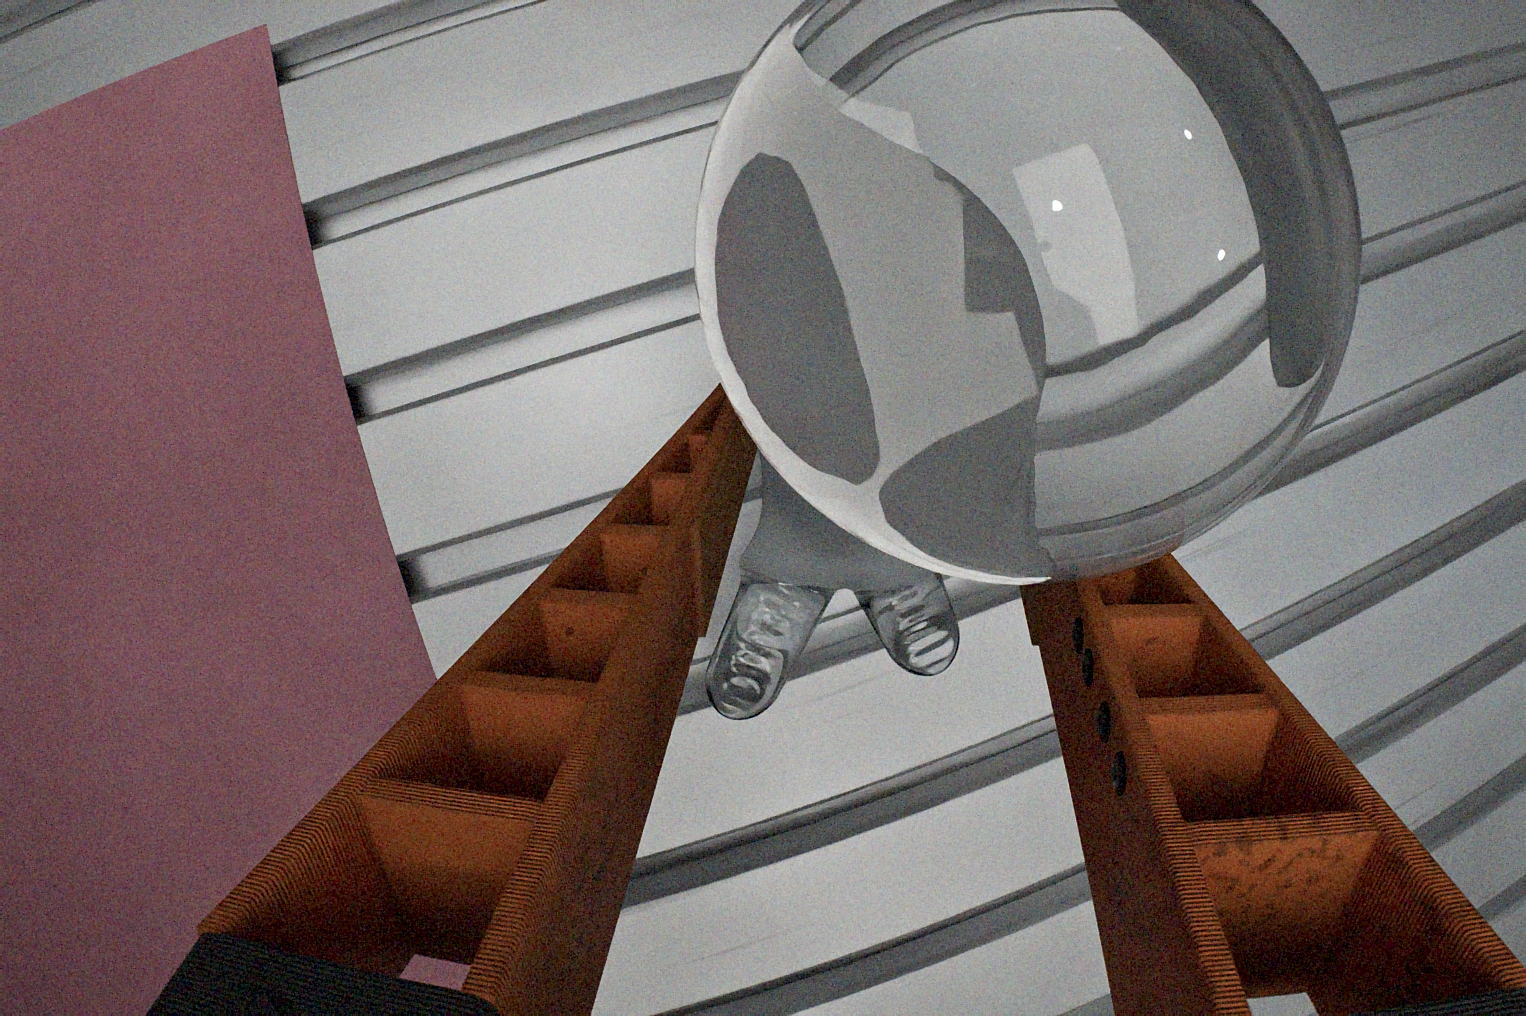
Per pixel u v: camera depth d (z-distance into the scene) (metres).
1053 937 0.193
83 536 0.176
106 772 0.172
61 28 0.185
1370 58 0.221
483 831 0.061
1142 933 0.058
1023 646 0.198
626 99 0.198
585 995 0.062
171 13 0.188
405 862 0.064
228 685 0.178
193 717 0.176
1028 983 0.191
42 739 0.171
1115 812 0.069
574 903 0.061
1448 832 0.208
